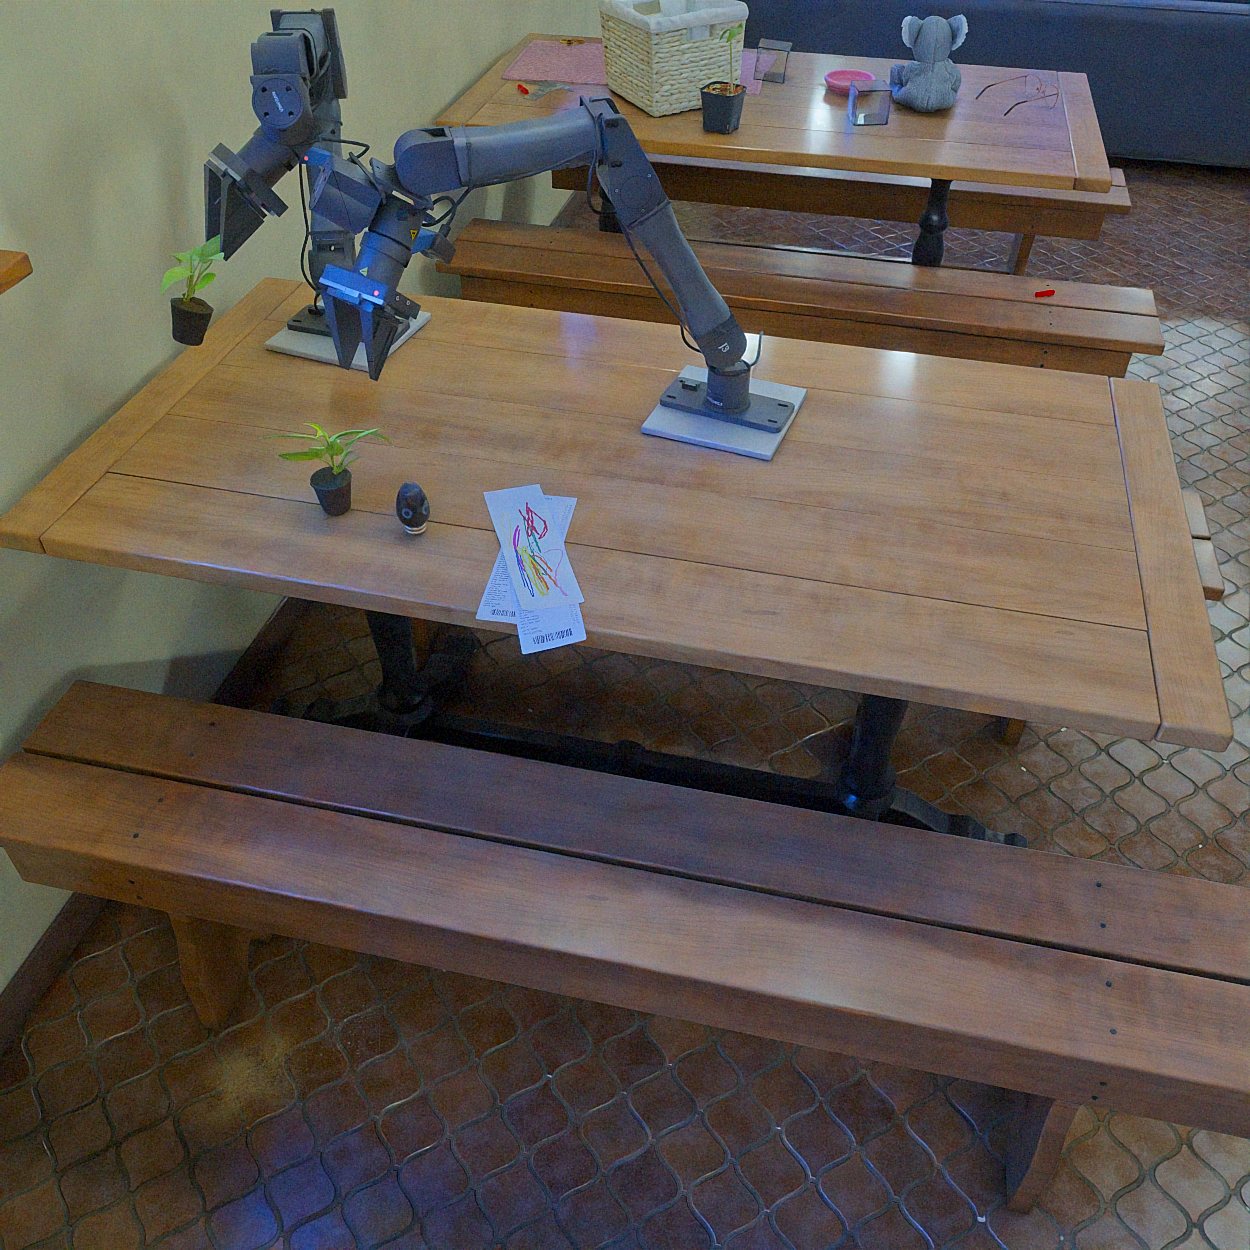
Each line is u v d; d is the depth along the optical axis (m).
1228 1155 1.601
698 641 1.290
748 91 2.762
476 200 3.086
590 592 1.352
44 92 1.480
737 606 1.336
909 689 1.252
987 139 2.537
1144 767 2.140
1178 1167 1.588
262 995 1.771
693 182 3.245
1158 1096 1.255
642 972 1.315
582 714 2.229
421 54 2.594
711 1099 1.654
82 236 1.592
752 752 2.158
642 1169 1.579
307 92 1.392
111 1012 1.747
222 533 1.431
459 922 1.352
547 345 1.806
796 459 1.569
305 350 1.763
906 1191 1.561
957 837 1.453
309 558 1.395
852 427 1.632
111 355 1.694
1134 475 1.548
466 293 2.759
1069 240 3.947
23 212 1.477
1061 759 2.153
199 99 1.806
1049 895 1.389
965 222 3.150
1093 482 1.535
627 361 1.770
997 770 2.131
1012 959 1.322
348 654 2.352
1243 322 3.500
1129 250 3.890
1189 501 2.012
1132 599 1.352
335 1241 1.505
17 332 1.500
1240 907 1.378
